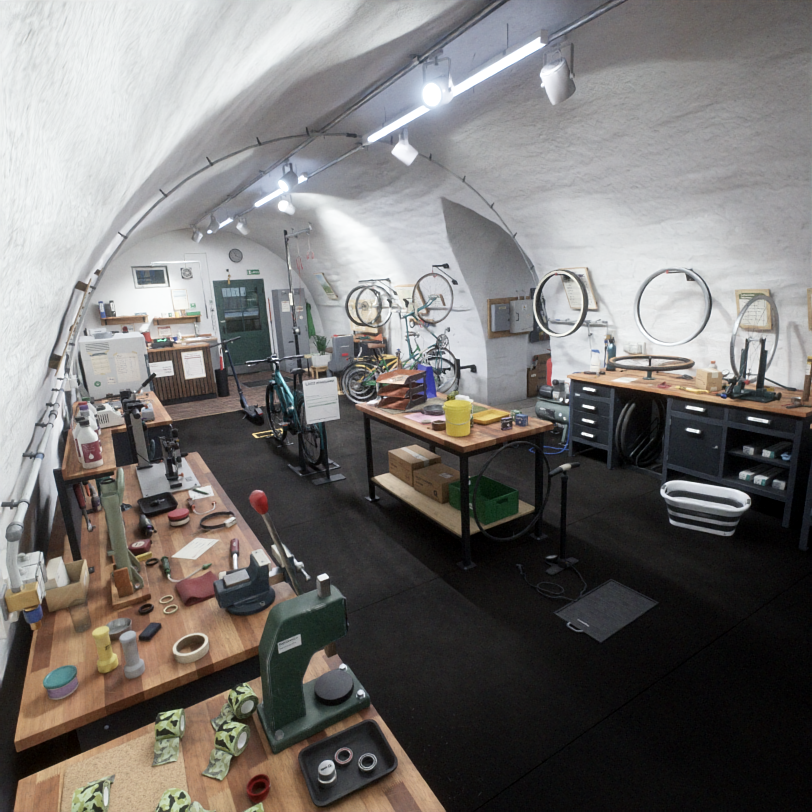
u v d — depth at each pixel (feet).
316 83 9.794
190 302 34.365
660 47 8.979
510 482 14.988
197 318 34.679
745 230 12.039
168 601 5.326
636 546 11.151
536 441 11.213
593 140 12.246
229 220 26.480
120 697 4.104
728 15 7.986
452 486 11.824
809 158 9.996
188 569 5.958
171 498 7.952
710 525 11.456
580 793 5.921
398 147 13.150
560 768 6.234
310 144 15.230
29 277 2.409
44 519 8.340
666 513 12.581
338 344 27.493
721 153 10.907
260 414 22.585
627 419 14.729
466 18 8.279
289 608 3.601
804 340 12.496
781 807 5.652
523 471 15.779
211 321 35.270
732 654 7.911
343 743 3.571
